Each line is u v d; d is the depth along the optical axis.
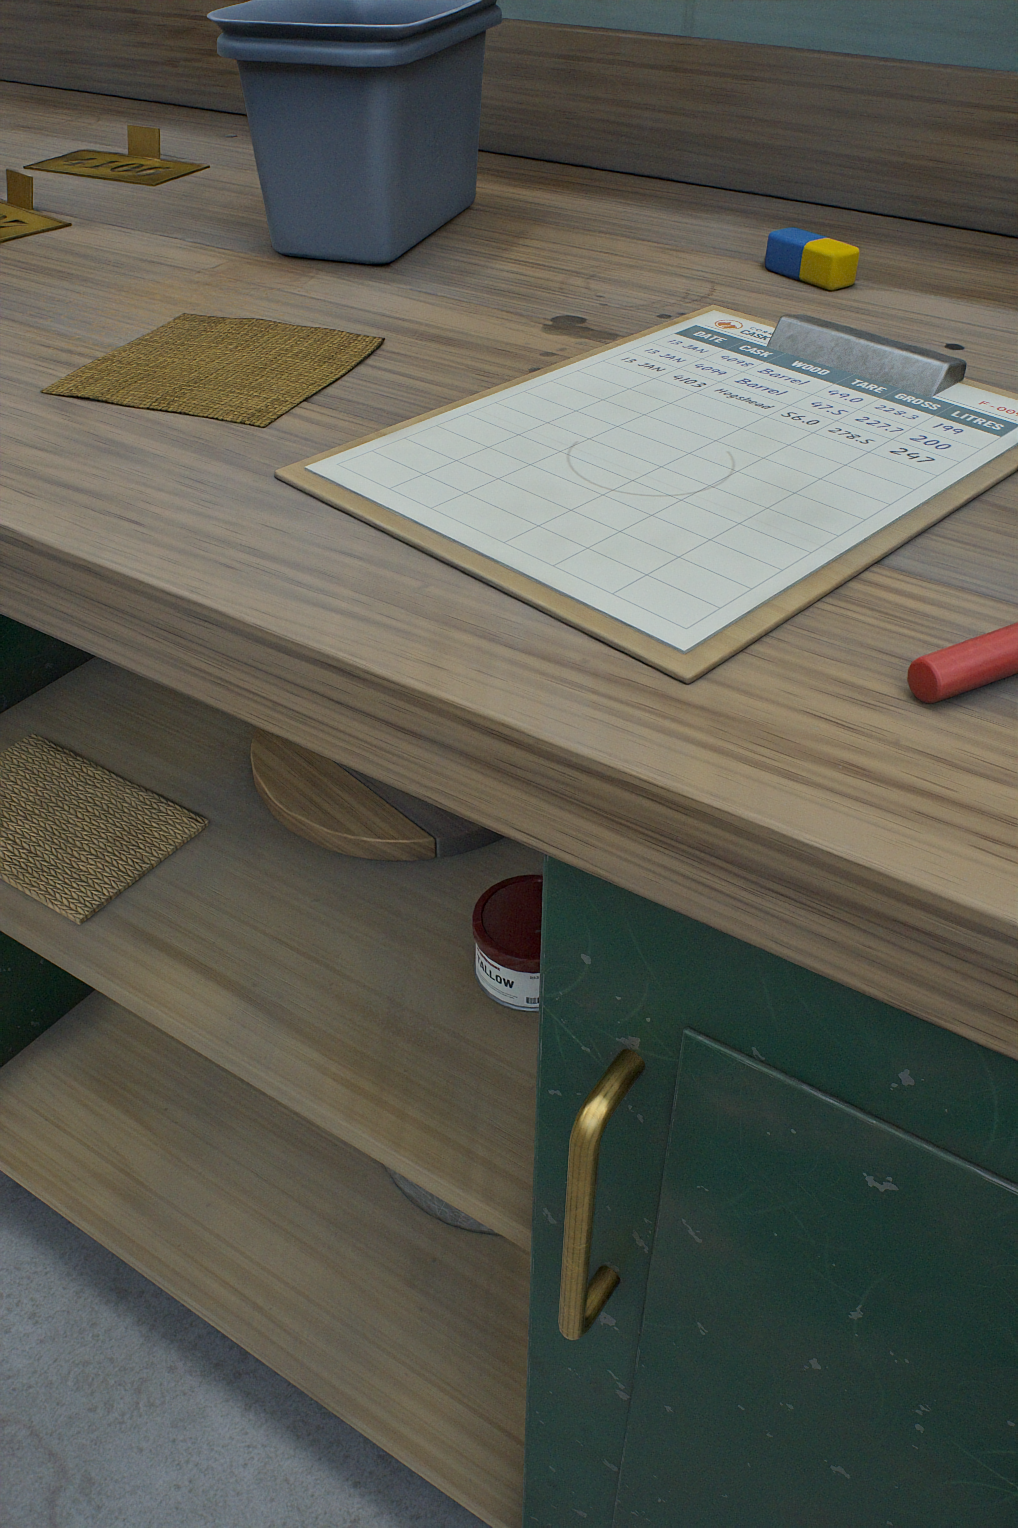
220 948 0.876
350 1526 1.021
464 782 0.442
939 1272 0.460
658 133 0.967
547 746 0.409
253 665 0.476
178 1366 1.125
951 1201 0.437
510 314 0.731
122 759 1.044
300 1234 1.108
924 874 0.356
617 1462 0.705
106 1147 1.177
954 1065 0.408
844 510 0.522
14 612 0.555
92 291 0.764
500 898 0.846
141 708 1.101
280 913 0.903
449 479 0.544
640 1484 0.696
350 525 0.521
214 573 0.490
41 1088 1.230
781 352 0.668
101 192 0.952
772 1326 0.540
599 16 0.975
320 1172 1.158
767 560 0.488
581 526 0.510
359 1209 1.128
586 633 0.455
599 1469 0.723
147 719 1.089
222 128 1.135
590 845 0.422
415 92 0.767
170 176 0.985
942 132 0.856
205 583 0.483
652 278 0.785
